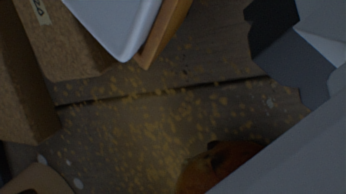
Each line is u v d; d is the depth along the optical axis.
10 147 0.743
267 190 0.094
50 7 0.546
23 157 0.733
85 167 0.664
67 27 0.542
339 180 0.086
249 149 0.490
